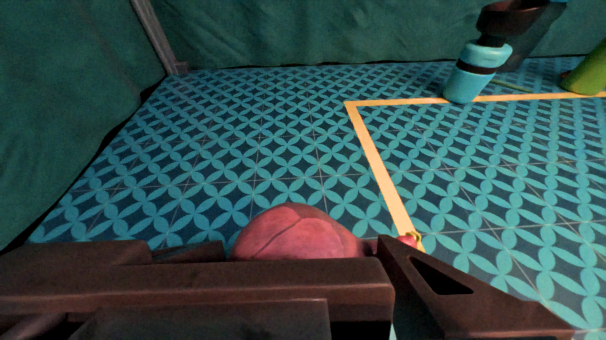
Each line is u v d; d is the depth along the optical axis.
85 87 0.359
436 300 0.057
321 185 0.313
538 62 0.628
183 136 0.395
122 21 0.446
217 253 0.088
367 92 0.507
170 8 0.500
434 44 0.605
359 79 0.556
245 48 0.591
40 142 0.283
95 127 0.378
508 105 0.464
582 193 0.301
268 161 0.348
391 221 0.272
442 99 0.483
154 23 0.488
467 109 0.454
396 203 0.291
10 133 0.253
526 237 0.257
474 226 0.267
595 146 0.370
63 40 0.324
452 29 0.590
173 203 0.293
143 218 0.277
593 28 0.615
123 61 0.463
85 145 0.347
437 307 0.055
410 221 0.272
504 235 0.259
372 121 0.425
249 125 0.418
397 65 0.618
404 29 0.580
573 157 0.351
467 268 0.233
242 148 0.371
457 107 0.459
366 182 0.317
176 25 0.528
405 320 0.068
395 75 0.571
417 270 0.075
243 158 0.354
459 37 0.605
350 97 0.491
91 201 0.296
